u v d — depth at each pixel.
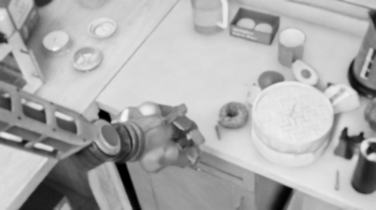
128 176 2.391
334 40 1.588
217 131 1.389
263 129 1.279
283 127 1.266
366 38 1.353
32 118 0.776
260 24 1.633
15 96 0.752
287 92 1.344
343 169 1.288
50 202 1.935
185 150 1.137
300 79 1.446
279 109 1.299
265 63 1.550
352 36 1.593
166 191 1.812
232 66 1.554
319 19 1.624
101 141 0.871
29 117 0.772
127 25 1.719
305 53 1.563
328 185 1.262
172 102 1.481
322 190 1.255
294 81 1.493
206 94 1.490
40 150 0.836
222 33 1.653
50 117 0.794
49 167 1.409
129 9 1.773
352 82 1.444
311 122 1.268
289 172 1.296
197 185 1.646
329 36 1.602
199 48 1.617
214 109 1.450
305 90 1.352
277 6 1.674
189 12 1.735
